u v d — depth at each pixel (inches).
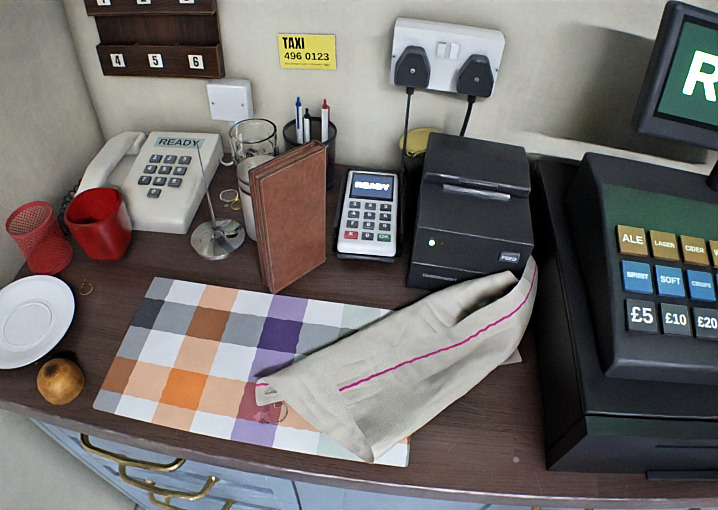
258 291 24.17
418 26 23.26
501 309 22.01
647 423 15.68
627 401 16.22
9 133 22.75
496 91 26.66
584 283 20.14
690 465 17.30
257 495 28.70
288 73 27.43
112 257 24.34
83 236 22.67
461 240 21.87
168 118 30.67
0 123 21.90
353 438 19.14
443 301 23.67
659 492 17.70
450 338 22.75
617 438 15.50
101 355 20.88
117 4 23.87
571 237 22.11
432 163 23.92
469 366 21.41
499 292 23.38
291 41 25.78
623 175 20.32
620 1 21.51
